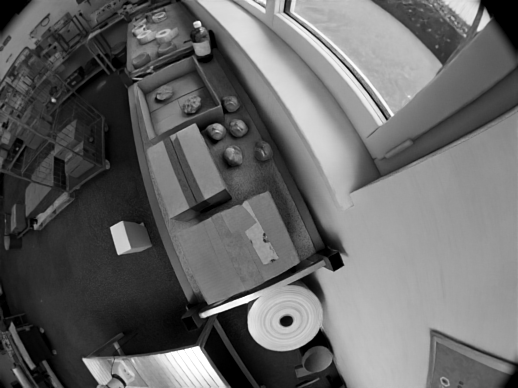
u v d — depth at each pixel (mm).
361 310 537
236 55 633
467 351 89
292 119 428
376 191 299
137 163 1786
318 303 914
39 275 1562
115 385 629
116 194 1741
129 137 1830
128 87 700
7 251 1558
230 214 448
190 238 440
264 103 644
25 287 1497
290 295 917
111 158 1797
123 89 1943
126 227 1355
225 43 665
